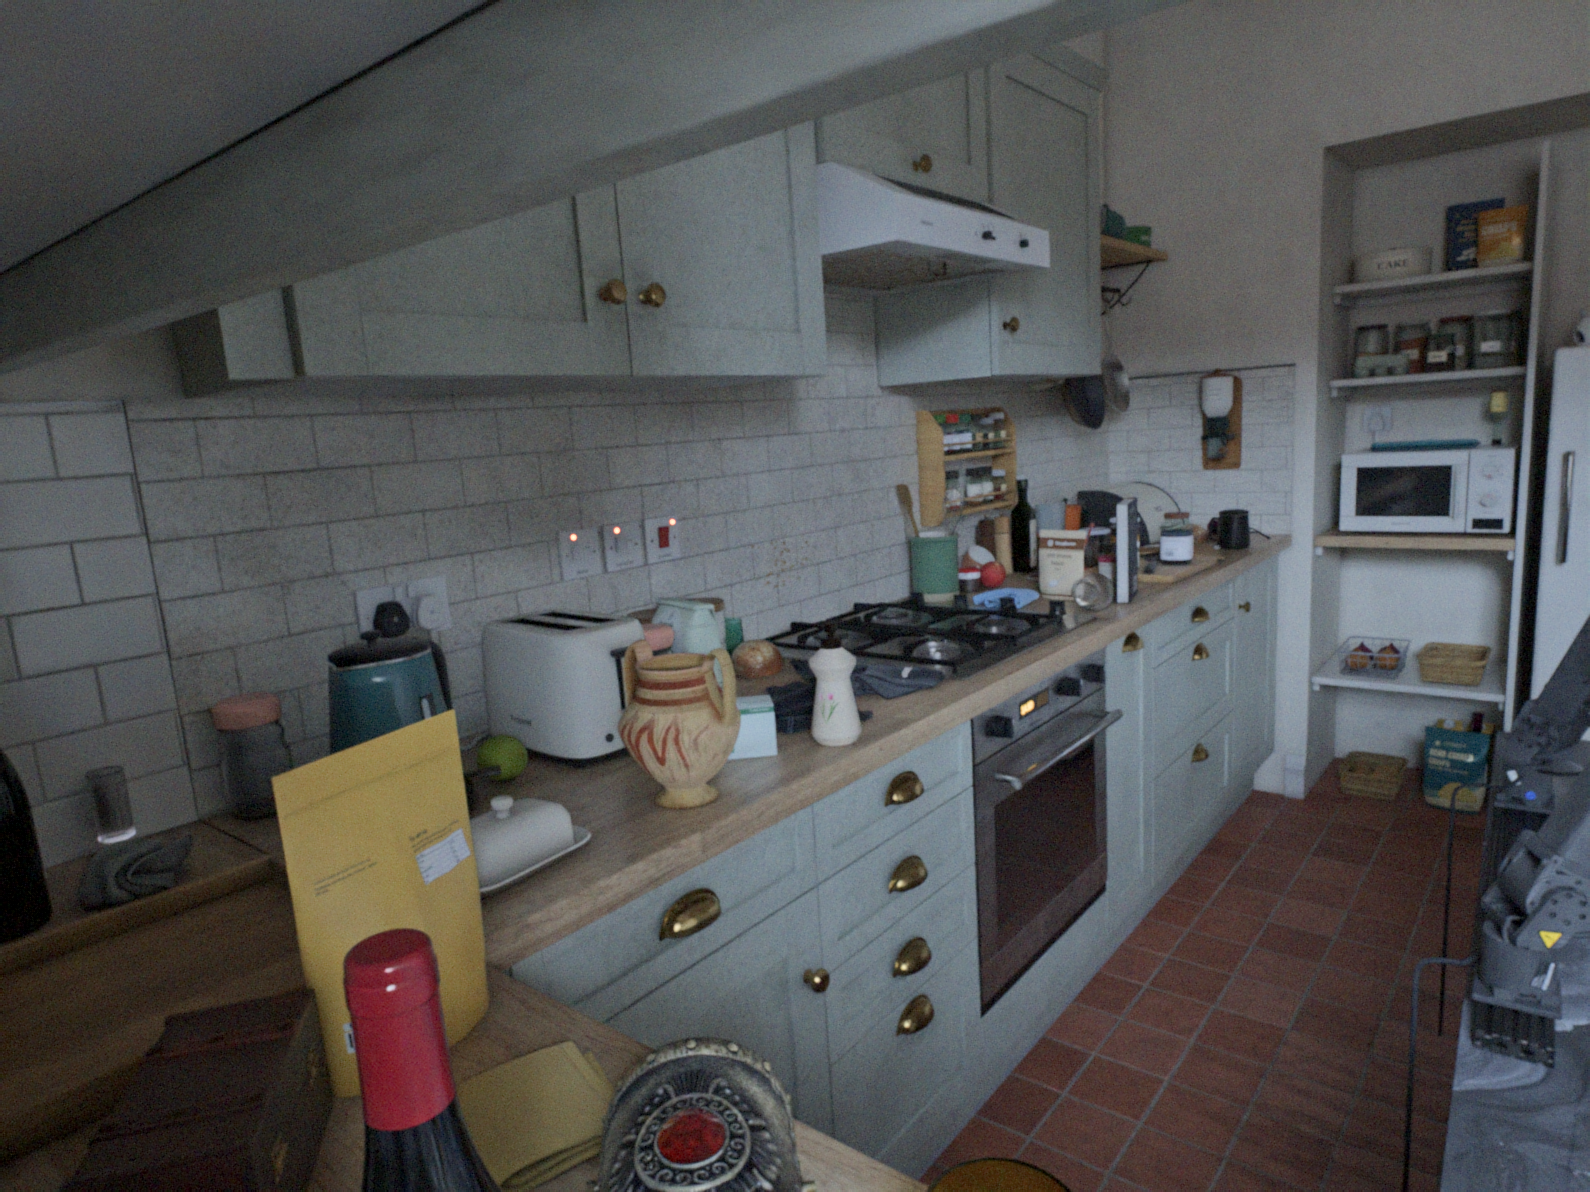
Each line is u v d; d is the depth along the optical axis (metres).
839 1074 1.470
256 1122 0.554
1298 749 3.375
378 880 0.726
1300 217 3.090
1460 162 3.196
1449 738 3.197
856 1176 0.605
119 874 1.053
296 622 1.377
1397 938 2.489
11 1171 0.659
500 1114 0.662
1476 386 3.258
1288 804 3.347
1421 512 3.097
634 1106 0.512
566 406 1.711
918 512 2.614
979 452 2.705
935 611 2.147
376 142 0.229
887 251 1.783
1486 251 3.019
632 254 1.387
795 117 0.169
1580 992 1.004
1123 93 3.354
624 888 1.060
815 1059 1.420
